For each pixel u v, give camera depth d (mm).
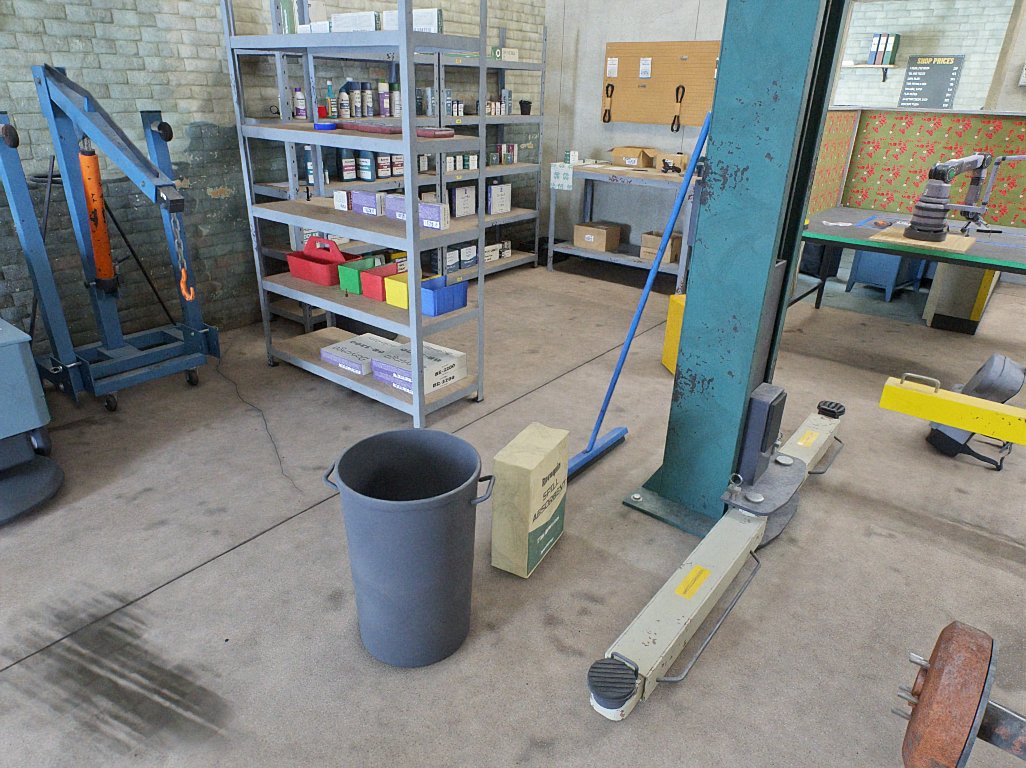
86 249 3172
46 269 2851
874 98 7227
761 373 2374
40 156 3177
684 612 1851
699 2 4944
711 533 2187
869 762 1588
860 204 4619
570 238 6291
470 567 1811
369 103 4212
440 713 1680
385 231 2840
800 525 2457
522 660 1843
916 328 4609
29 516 2383
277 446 2886
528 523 2059
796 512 2533
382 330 4020
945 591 2148
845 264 6321
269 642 1878
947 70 6761
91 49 3221
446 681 1771
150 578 2105
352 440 2953
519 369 3749
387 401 3127
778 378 3729
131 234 3596
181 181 3727
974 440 3110
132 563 2167
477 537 2341
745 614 2029
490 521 2429
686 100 5170
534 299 5001
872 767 1576
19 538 2269
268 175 4128
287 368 3674
